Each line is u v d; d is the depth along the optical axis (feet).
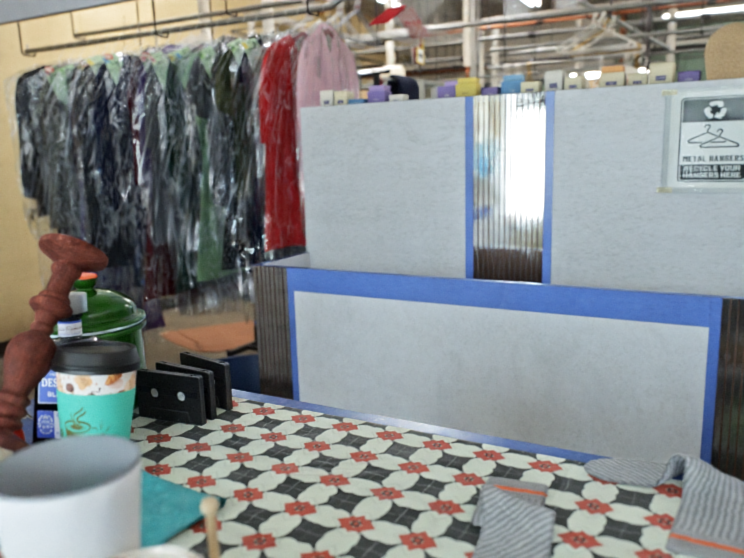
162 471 2.410
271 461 2.465
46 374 2.367
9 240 14.533
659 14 28.732
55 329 2.767
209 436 2.700
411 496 2.188
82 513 1.271
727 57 5.868
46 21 14.944
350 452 2.520
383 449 2.532
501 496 2.029
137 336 2.964
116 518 1.328
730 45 5.827
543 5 26.213
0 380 13.038
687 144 5.978
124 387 2.336
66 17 15.367
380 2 23.422
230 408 2.969
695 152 5.959
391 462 2.430
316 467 2.408
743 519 1.973
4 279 14.493
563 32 17.401
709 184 5.952
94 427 2.286
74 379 2.258
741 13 15.497
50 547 1.266
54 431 2.550
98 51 16.171
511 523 1.943
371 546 1.918
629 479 2.221
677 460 2.193
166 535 1.952
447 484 2.259
